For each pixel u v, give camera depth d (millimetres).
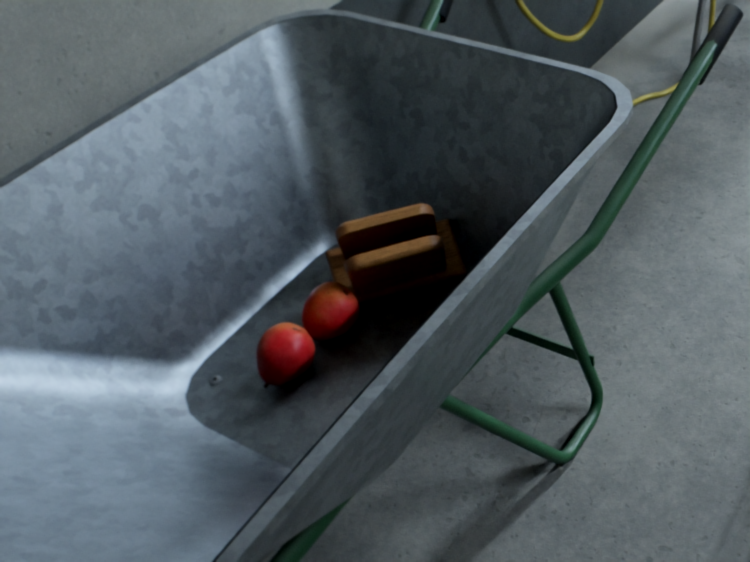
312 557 1199
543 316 1569
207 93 1016
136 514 705
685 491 1315
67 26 893
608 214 1184
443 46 1070
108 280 925
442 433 1370
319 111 1149
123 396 928
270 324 1082
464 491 1295
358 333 1078
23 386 834
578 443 1349
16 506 642
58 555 597
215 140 1032
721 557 1236
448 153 1131
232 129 1052
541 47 1951
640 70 2237
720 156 1963
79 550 614
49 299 868
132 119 935
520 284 1001
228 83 1041
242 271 1082
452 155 1130
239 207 1071
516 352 1503
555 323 1558
